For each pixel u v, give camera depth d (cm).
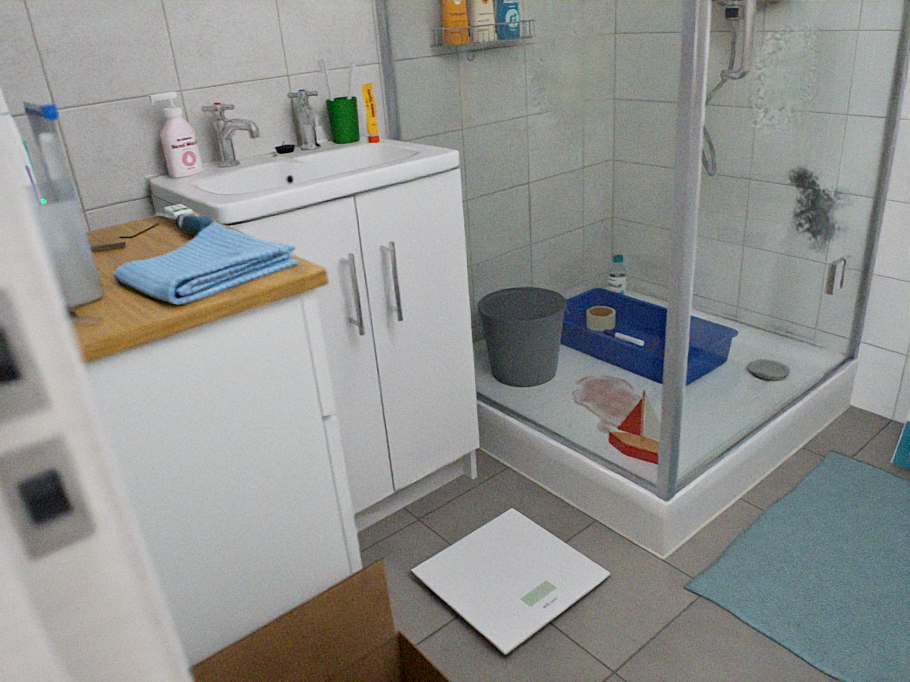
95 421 32.6
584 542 159.5
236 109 155.3
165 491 75.3
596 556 155.1
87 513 32.8
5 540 30.8
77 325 69.1
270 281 76.3
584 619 139.6
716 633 133.8
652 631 135.5
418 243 147.8
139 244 93.8
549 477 175.7
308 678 93.6
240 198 122.4
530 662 131.4
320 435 86.2
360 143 164.0
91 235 100.2
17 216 28.1
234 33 150.1
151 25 139.5
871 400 195.8
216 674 83.7
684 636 133.8
